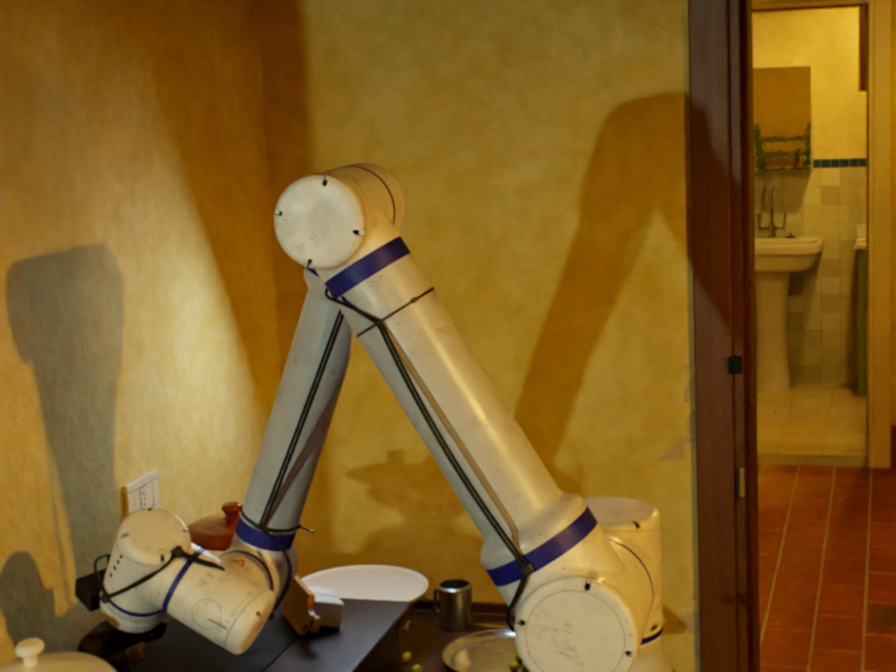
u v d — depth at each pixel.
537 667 1.967
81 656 2.115
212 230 3.015
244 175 3.164
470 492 1.937
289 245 1.958
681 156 3.031
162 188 2.807
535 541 1.947
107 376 2.612
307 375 2.166
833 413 7.968
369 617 2.717
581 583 1.934
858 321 8.257
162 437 2.810
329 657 2.540
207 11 2.991
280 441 2.194
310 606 2.620
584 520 1.981
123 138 2.664
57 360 2.455
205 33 2.982
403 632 3.169
